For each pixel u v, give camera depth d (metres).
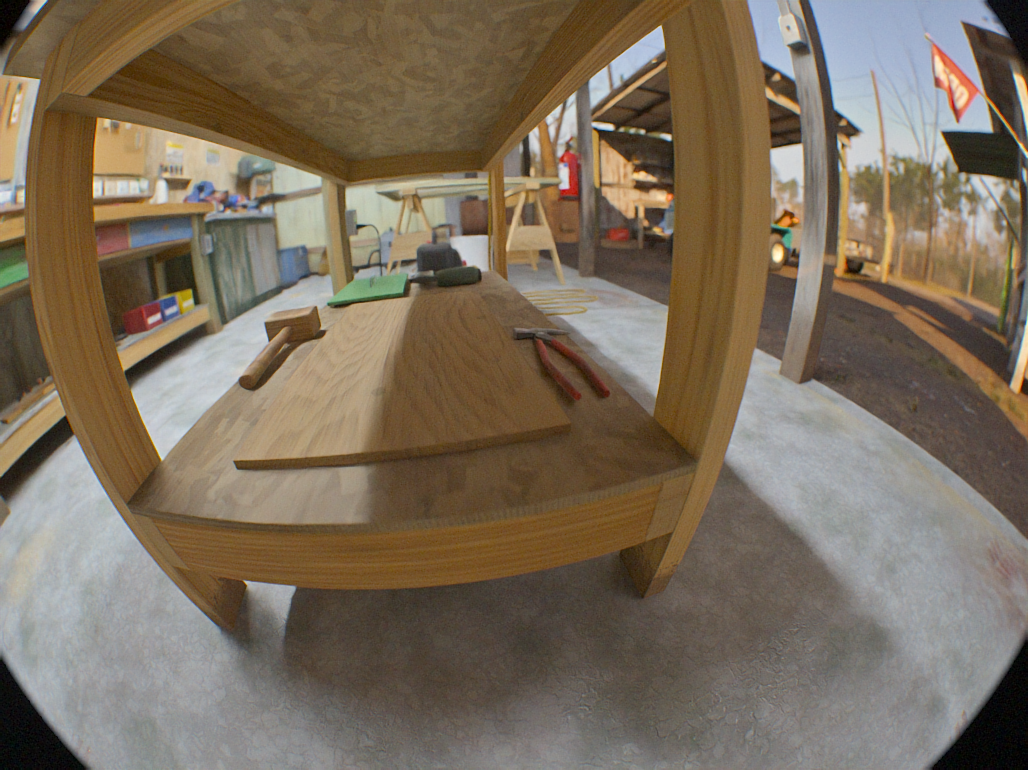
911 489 0.361
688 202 0.257
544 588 0.413
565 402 0.399
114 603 0.193
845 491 0.447
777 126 3.784
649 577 0.363
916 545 0.244
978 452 0.297
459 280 1.102
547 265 3.444
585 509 0.268
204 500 0.222
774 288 2.535
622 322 1.557
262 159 2.666
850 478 0.473
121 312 1.259
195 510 0.208
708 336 0.260
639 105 4.201
